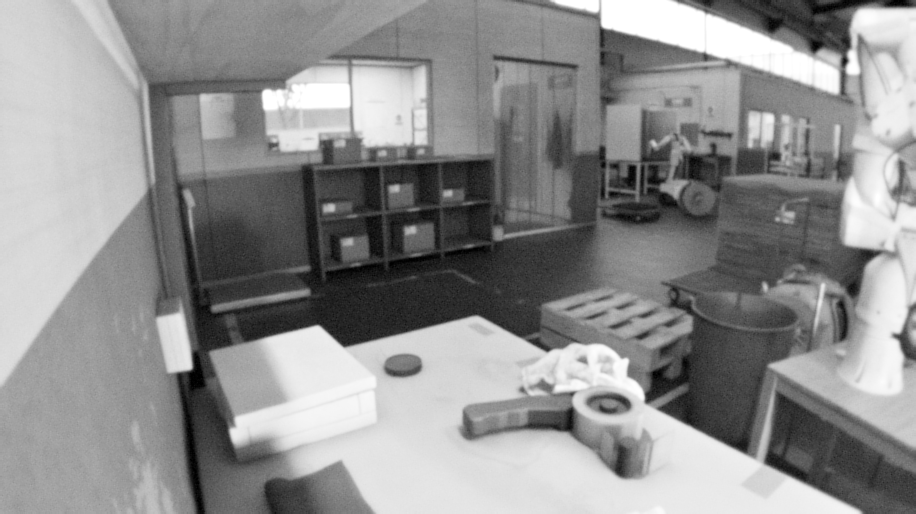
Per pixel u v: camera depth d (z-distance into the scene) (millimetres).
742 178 3811
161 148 734
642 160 8896
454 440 702
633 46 14288
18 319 132
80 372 197
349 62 4532
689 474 595
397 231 4867
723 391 1803
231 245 4242
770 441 1762
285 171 4385
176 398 663
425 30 4842
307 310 3589
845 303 2230
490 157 5042
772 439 1765
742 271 3848
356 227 4881
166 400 531
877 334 854
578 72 6088
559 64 5936
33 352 140
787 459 1697
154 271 688
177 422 598
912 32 696
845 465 1600
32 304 148
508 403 725
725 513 515
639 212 6872
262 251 4411
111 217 356
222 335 3109
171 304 648
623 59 13705
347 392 714
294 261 4599
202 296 3643
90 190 281
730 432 1825
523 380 818
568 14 5806
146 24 362
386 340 1066
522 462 647
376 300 3799
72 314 201
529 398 737
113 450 224
